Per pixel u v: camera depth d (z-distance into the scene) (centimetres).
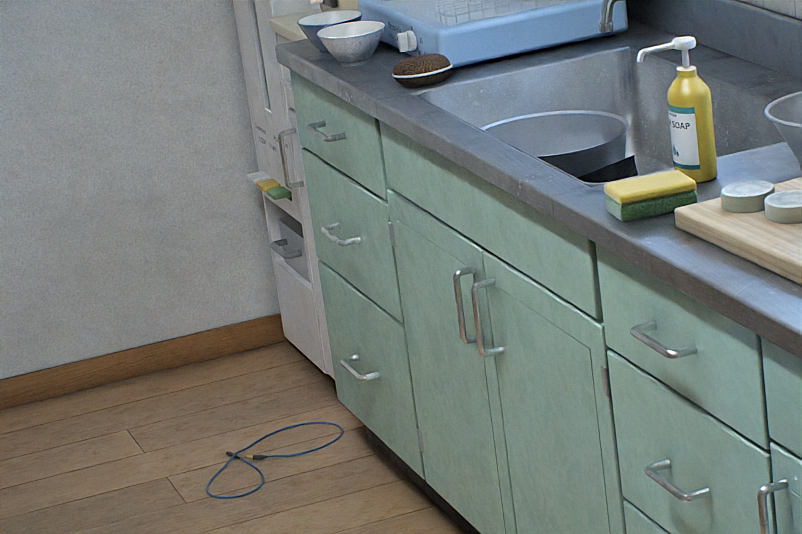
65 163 504.9
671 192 307.7
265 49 489.2
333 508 438.8
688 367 297.4
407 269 400.9
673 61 389.5
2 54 494.1
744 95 364.9
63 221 507.9
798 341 261.6
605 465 332.9
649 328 303.8
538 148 398.0
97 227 511.0
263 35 488.2
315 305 497.7
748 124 365.4
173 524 441.1
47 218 506.5
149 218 514.7
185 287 521.7
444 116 373.6
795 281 276.0
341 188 428.5
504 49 403.6
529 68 398.3
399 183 394.7
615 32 410.6
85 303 514.4
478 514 394.5
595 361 327.5
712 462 297.0
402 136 387.4
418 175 384.0
